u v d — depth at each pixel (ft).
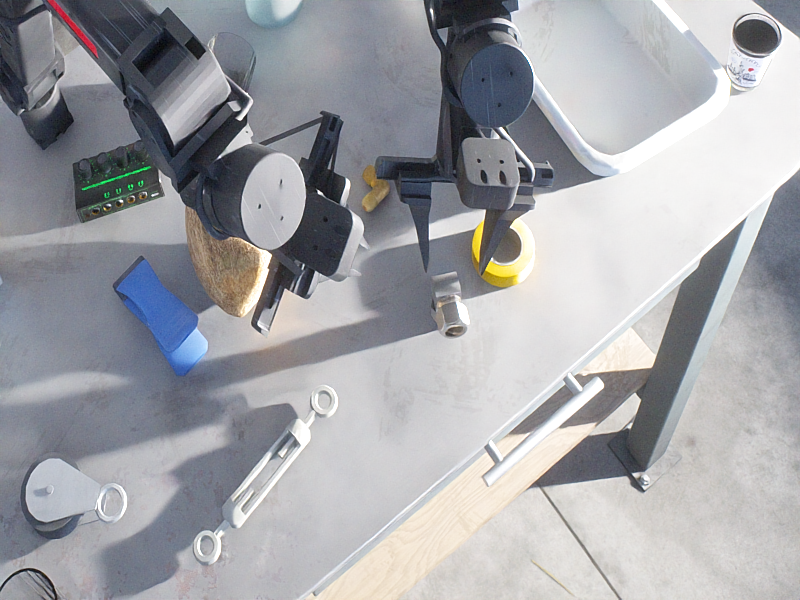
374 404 3.045
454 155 2.794
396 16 3.823
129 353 3.389
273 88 3.813
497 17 2.558
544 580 5.119
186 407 3.223
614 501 5.217
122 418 3.269
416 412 2.993
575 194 3.214
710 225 3.023
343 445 3.006
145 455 3.177
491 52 2.480
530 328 3.025
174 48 2.384
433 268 3.226
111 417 3.282
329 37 3.865
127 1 2.465
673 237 3.039
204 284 3.253
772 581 4.795
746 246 3.729
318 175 2.672
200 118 2.381
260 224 2.273
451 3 2.681
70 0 2.489
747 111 3.184
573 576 5.087
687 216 3.060
